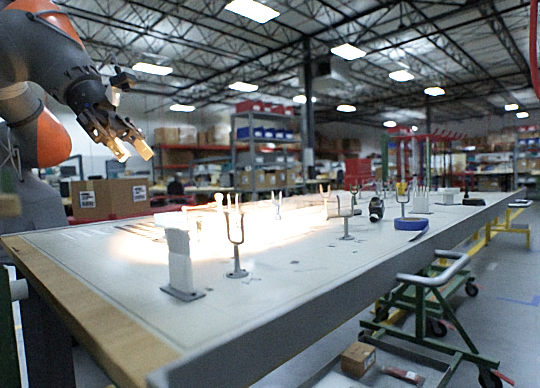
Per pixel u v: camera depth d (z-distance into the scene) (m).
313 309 0.273
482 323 2.153
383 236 0.600
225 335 0.257
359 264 0.432
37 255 0.572
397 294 1.789
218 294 0.347
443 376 1.327
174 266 0.353
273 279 0.388
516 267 3.260
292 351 0.254
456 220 0.730
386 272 0.372
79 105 0.576
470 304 2.458
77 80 0.577
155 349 0.240
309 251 0.516
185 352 0.234
